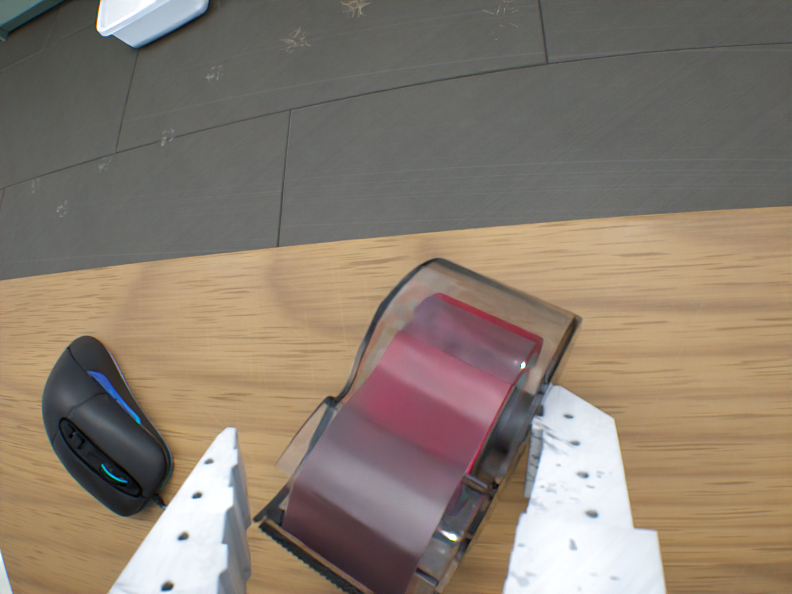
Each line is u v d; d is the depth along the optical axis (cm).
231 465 9.0
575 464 8.4
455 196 98.3
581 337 14.6
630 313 14.3
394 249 17.2
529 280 15.5
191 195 121.9
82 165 141.2
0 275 145.7
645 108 89.2
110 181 134.5
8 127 164.8
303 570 15.9
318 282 18.0
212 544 7.0
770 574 11.4
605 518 7.0
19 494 21.2
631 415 13.7
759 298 13.1
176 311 19.9
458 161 99.7
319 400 17.0
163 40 141.1
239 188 117.0
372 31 114.2
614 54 93.5
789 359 12.5
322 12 121.1
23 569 20.3
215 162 121.6
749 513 12.0
